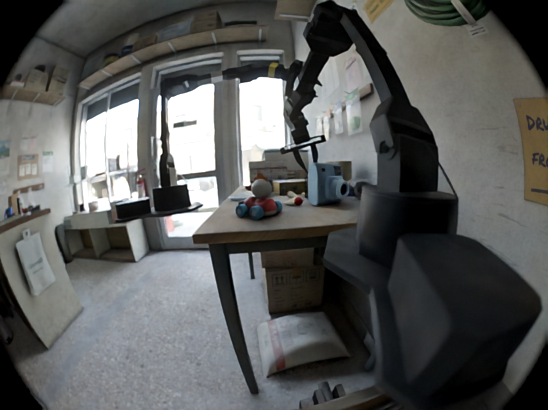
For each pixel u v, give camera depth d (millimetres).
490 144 183
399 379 50
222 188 1982
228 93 1709
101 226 1557
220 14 1354
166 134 479
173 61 1505
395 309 98
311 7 808
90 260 1612
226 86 1692
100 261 1630
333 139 1103
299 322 828
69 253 1463
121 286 1235
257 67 488
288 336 760
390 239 151
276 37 1555
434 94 310
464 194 294
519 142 95
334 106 875
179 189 511
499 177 177
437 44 201
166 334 838
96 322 742
